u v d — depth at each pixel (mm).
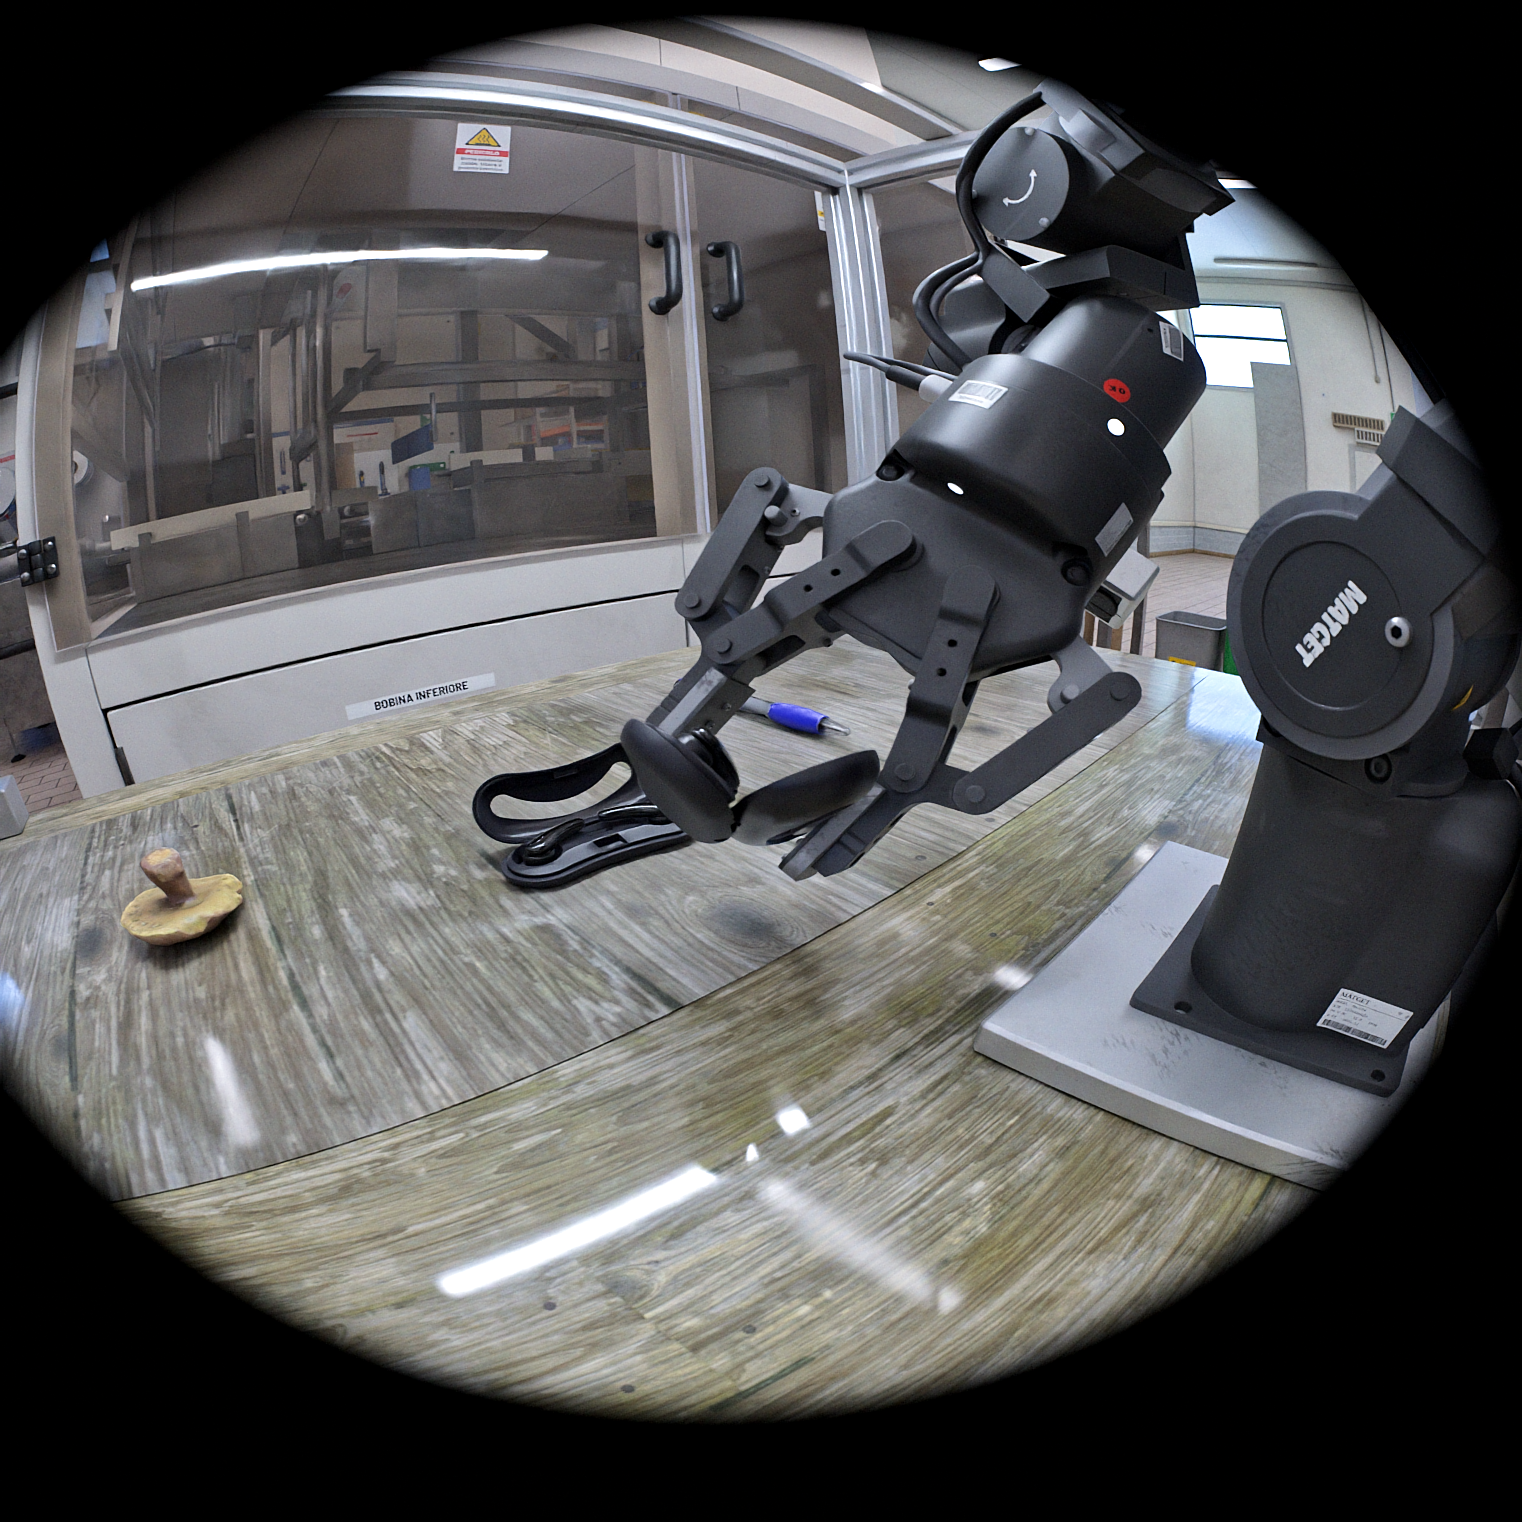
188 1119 133
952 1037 179
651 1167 140
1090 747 376
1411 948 102
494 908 256
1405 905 104
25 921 213
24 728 2305
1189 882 215
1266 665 123
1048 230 153
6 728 2233
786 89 1761
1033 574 180
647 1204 128
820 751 394
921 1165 134
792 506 217
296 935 233
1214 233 4913
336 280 857
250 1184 117
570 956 227
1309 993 124
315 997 198
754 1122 155
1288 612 115
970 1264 101
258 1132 136
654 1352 84
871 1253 109
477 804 287
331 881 273
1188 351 157
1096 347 162
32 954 191
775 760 385
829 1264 107
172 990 190
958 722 196
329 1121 145
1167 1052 140
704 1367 80
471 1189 130
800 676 539
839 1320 91
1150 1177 113
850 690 500
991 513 183
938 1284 97
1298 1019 127
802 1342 86
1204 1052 136
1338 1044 117
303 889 265
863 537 191
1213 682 488
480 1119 154
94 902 238
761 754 394
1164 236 147
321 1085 159
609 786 362
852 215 564
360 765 402
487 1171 136
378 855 296
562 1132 152
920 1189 127
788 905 253
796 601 199
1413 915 102
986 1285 94
